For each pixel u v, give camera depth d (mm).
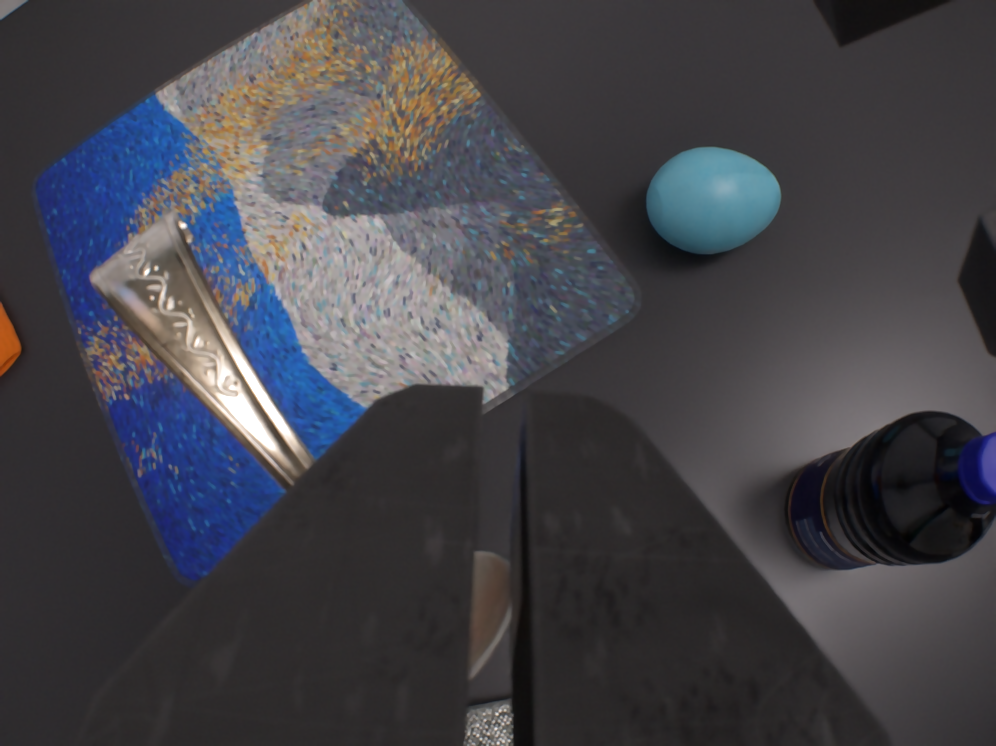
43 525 382
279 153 439
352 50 460
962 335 379
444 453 89
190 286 121
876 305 388
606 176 420
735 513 362
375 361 396
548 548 76
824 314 388
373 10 469
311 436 386
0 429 402
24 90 483
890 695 328
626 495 85
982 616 334
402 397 100
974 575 341
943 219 401
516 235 412
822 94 430
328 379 395
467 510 81
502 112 436
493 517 370
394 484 84
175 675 58
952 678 326
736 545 79
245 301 412
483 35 457
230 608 65
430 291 405
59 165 454
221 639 62
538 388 387
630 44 448
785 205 409
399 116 441
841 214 405
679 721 58
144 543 376
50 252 434
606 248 406
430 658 63
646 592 72
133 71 475
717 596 72
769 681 62
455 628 66
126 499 384
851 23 82
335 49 461
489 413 385
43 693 353
